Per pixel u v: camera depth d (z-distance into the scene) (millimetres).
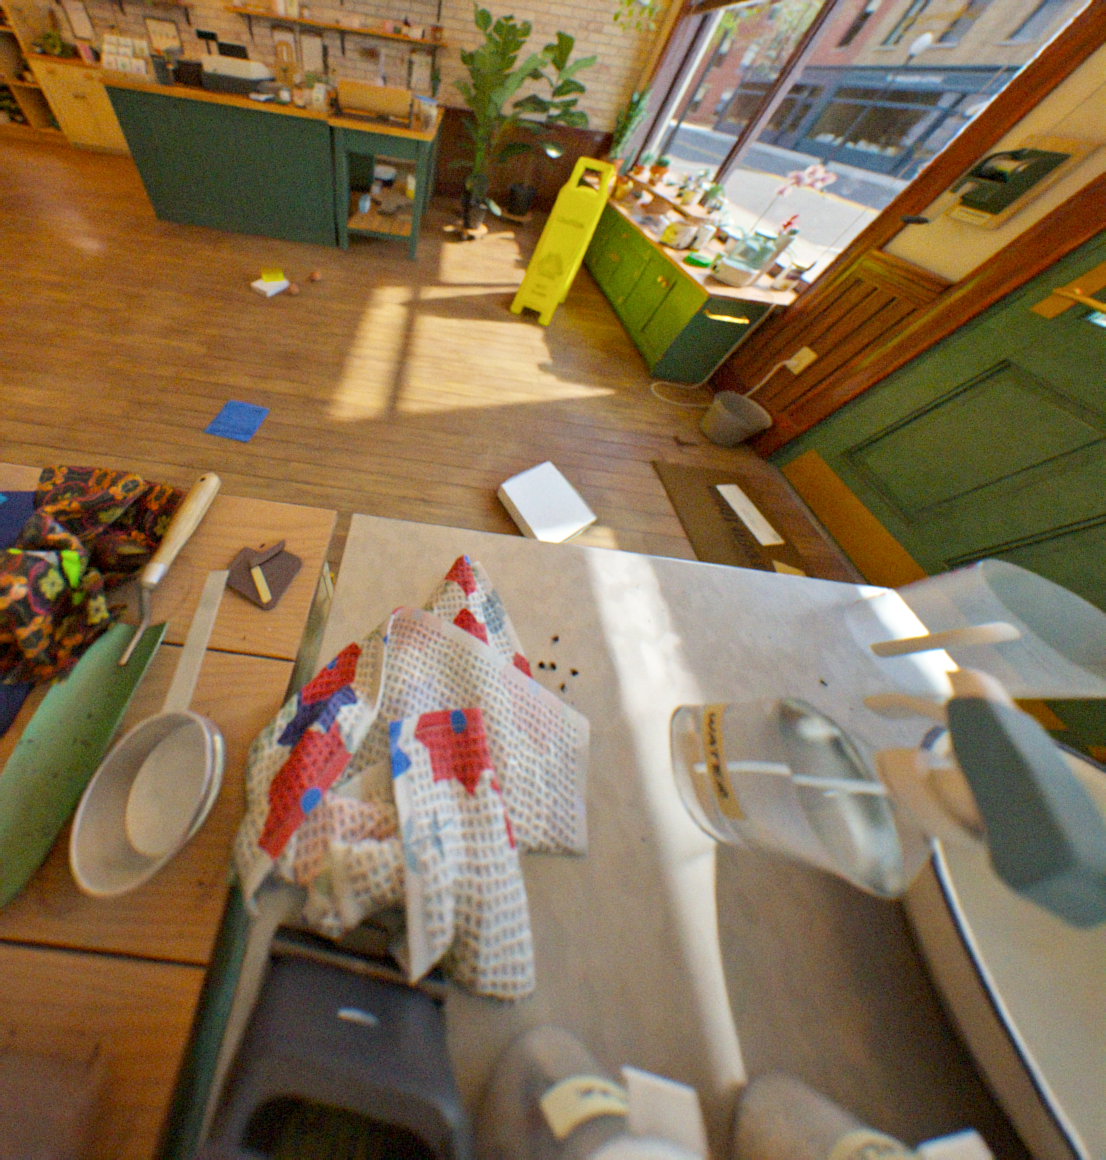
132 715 293
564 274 2115
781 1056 220
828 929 257
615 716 330
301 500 1227
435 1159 141
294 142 2314
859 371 1330
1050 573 901
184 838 223
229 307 2020
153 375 1569
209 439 1362
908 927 262
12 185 2915
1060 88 990
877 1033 230
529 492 1279
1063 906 142
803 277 1769
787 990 237
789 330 1611
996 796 160
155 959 221
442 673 322
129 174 3456
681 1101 148
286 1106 159
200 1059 274
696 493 1443
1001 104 1082
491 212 3995
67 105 3526
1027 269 988
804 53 1940
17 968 211
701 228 1984
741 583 438
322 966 203
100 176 3319
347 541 417
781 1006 233
